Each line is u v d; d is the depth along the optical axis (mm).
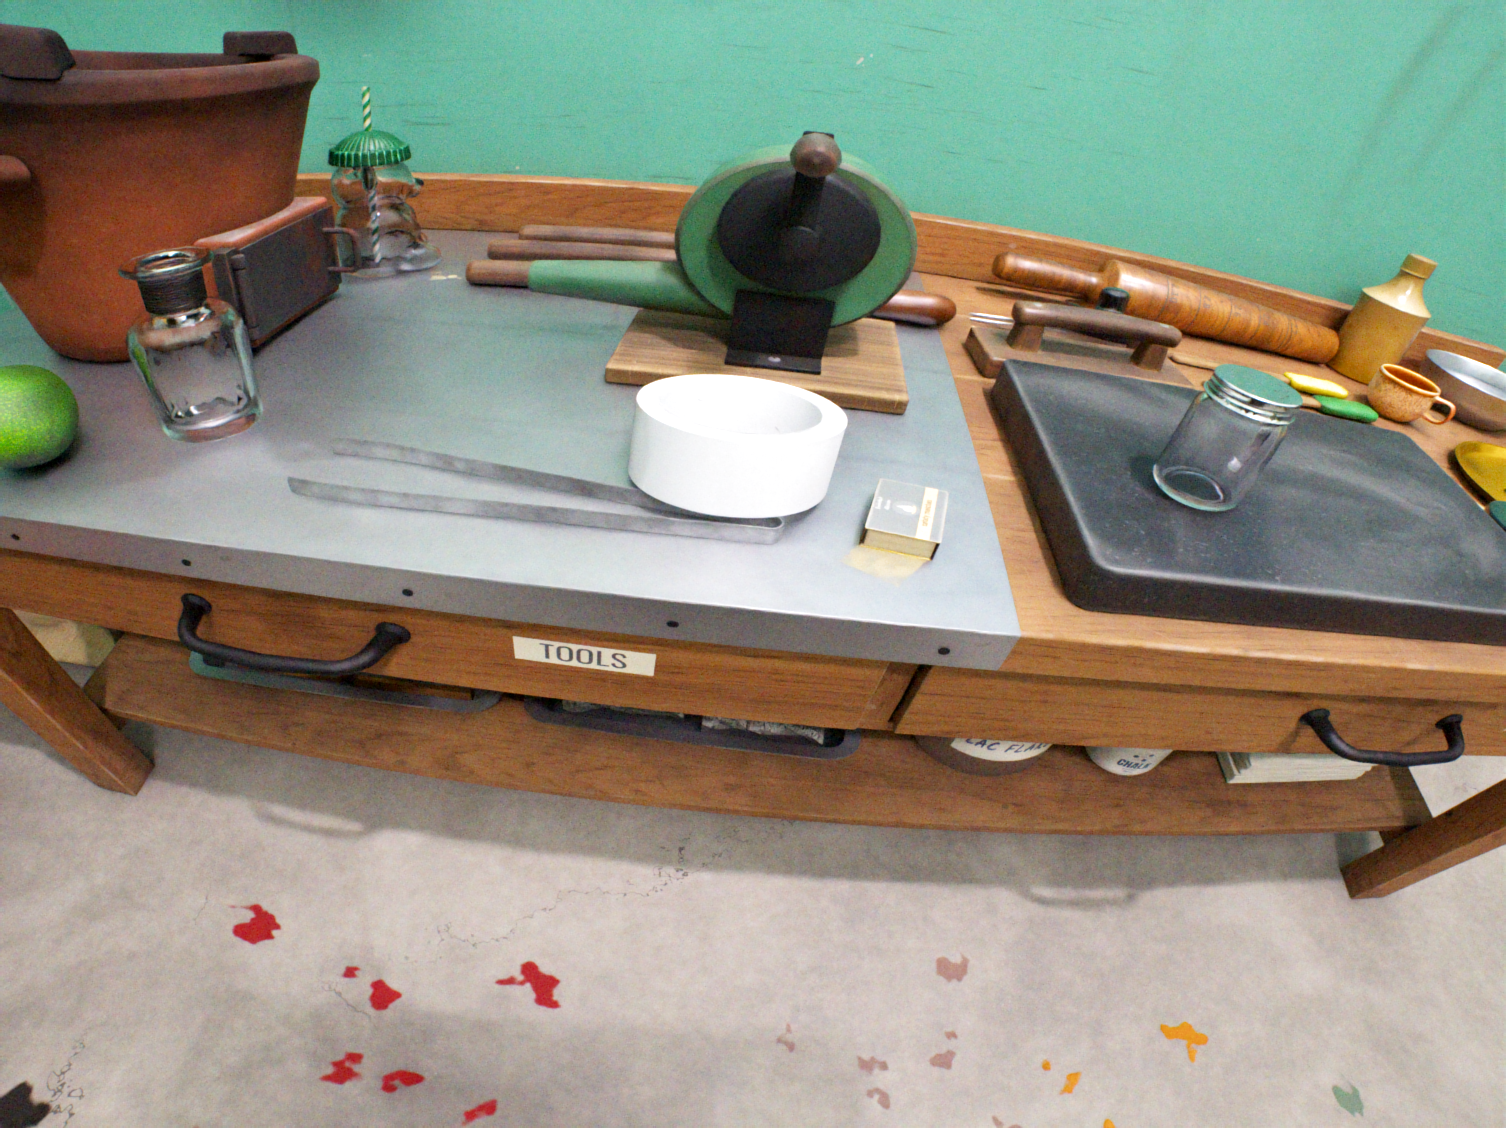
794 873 790
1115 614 388
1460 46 560
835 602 373
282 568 367
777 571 387
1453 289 737
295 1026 581
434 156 734
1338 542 409
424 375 509
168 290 357
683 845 805
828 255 460
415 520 389
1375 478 484
